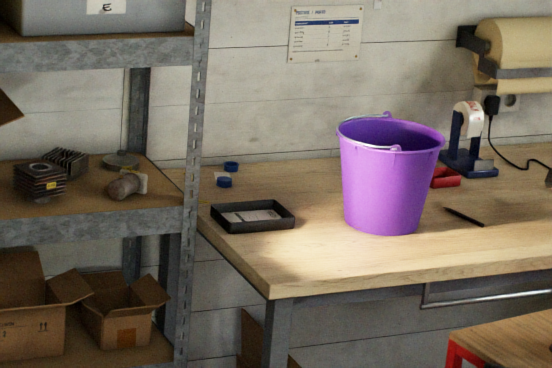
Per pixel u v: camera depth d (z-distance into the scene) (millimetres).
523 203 4002
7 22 3484
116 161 3820
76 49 3394
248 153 4117
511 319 3535
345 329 4444
